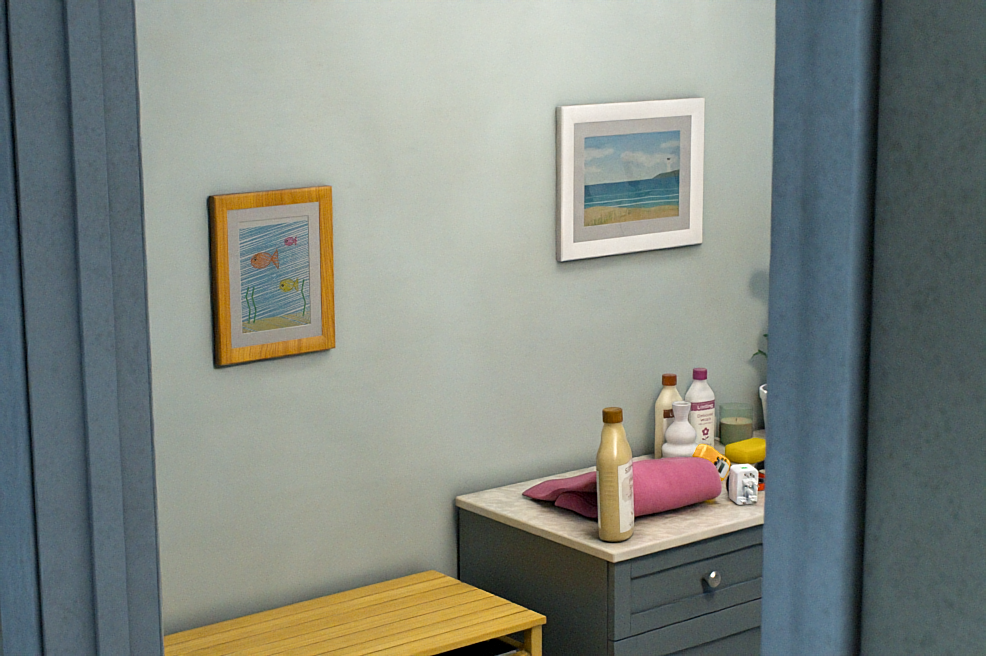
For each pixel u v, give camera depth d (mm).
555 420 4003
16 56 1635
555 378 3985
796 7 886
